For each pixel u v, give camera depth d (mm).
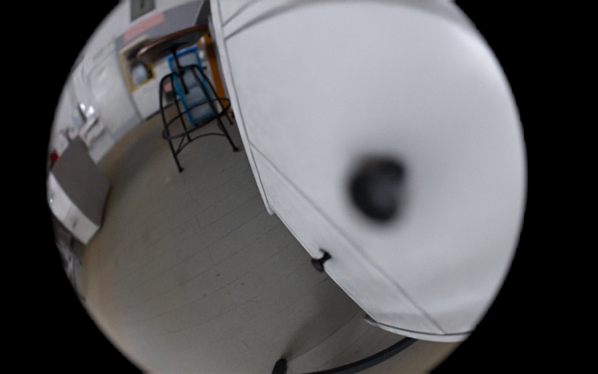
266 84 124
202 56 2015
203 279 377
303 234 293
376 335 207
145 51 229
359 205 56
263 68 112
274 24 68
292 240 472
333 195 129
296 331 268
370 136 69
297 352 214
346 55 52
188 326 242
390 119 54
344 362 160
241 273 401
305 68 78
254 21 80
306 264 413
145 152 1027
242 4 69
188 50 662
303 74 82
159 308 257
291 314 308
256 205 575
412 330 79
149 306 245
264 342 242
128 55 947
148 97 1730
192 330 235
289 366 174
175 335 195
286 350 221
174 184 689
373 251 113
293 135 135
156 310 245
